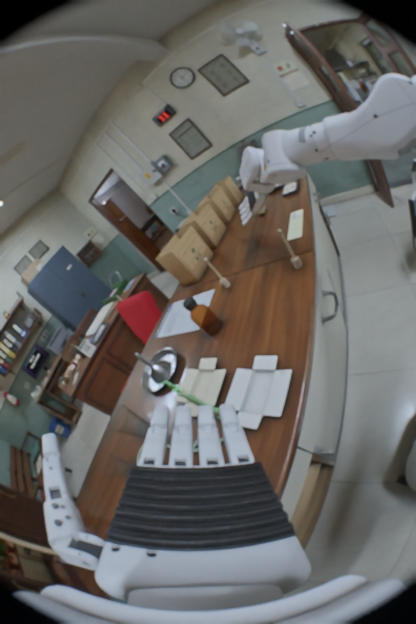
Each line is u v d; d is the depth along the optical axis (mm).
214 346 508
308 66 893
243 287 584
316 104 1256
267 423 307
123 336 1871
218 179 2464
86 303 3193
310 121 1454
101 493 389
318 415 422
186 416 174
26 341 2691
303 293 431
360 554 309
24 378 2550
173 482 87
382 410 776
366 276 1321
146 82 1459
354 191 1873
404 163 1585
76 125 1813
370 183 1689
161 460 119
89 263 3648
